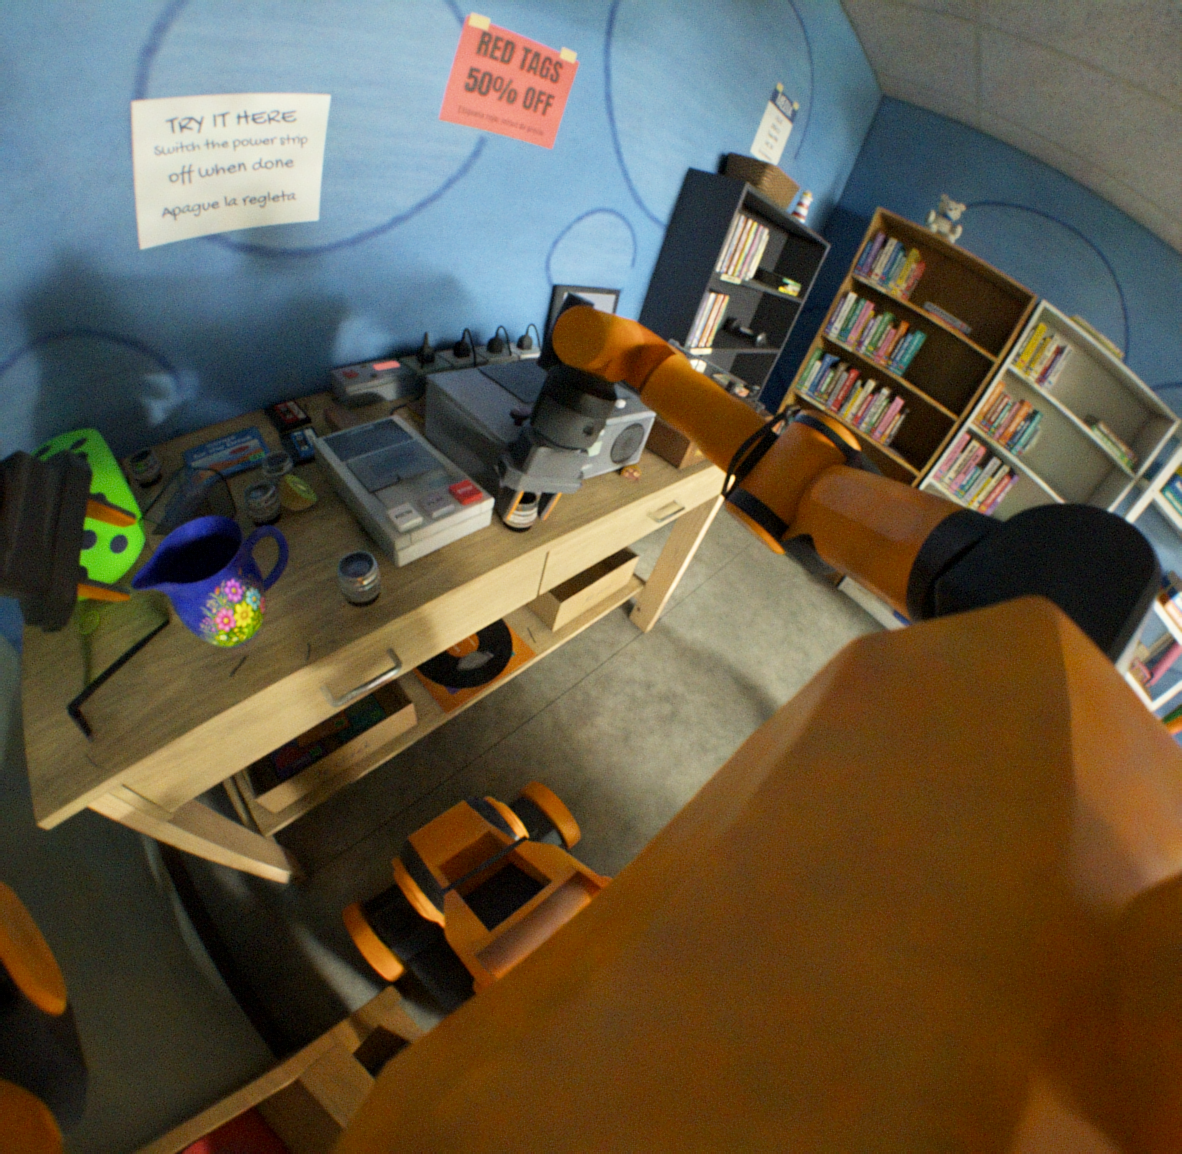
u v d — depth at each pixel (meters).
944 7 0.394
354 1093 0.224
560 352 0.420
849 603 2.188
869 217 1.511
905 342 1.528
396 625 0.470
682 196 0.997
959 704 0.076
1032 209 0.970
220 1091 0.249
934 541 0.226
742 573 2.097
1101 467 1.235
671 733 1.413
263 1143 0.150
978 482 1.547
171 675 0.328
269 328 0.578
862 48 0.805
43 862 0.256
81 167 0.172
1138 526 1.165
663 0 0.466
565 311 0.401
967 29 0.426
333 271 0.595
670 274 1.150
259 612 0.371
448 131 0.529
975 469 1.538
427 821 1.026
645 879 0.097
